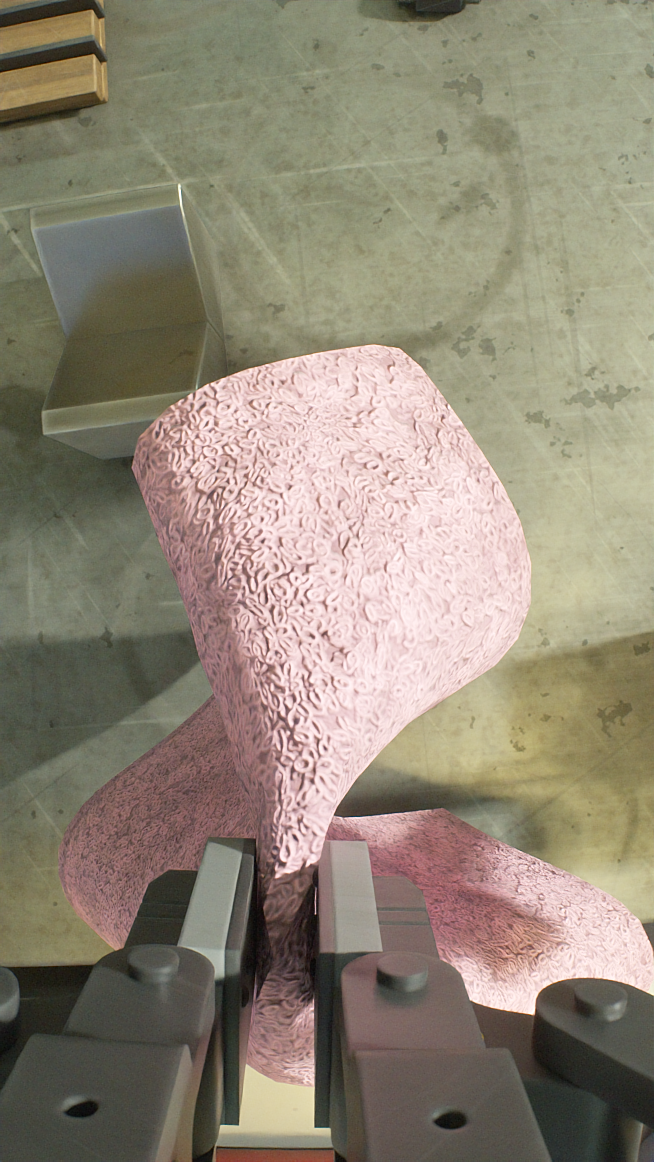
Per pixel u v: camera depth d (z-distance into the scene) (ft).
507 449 0.942
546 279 0.940
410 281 0.950
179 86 0.969
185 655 0.964
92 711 0.971
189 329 0.871
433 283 0.948
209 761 0.751
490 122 0.944
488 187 0.944
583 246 0.937
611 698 0.933
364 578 0.448
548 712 0.937
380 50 0.953
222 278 0.964
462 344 0.946
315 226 0.957
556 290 0.939
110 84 0.974
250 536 0.451
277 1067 0.481
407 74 0.951
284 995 0.428
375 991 0.305
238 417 0.477
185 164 0.967
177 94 0.969
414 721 0.947
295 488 0.462
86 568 0.972
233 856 0.424
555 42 0.940
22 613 0.977
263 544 0.449
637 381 0.933
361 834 0.753
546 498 0.939
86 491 0.973
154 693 0.966
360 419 0.497
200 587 0.458
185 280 0.850
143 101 0.971
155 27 0.971
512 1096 0.223
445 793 0.944
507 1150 0.203
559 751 0.936
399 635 0.446
